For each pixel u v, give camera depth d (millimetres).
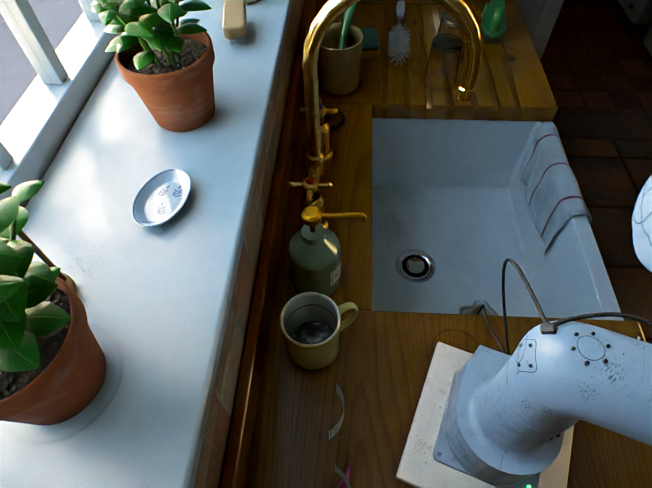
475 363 563
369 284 740
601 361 348
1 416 301
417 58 1113
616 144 2152
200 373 400
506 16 1220
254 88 641
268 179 753
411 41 1158
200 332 423
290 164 875
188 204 516
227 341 528
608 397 344
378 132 1085
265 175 726
